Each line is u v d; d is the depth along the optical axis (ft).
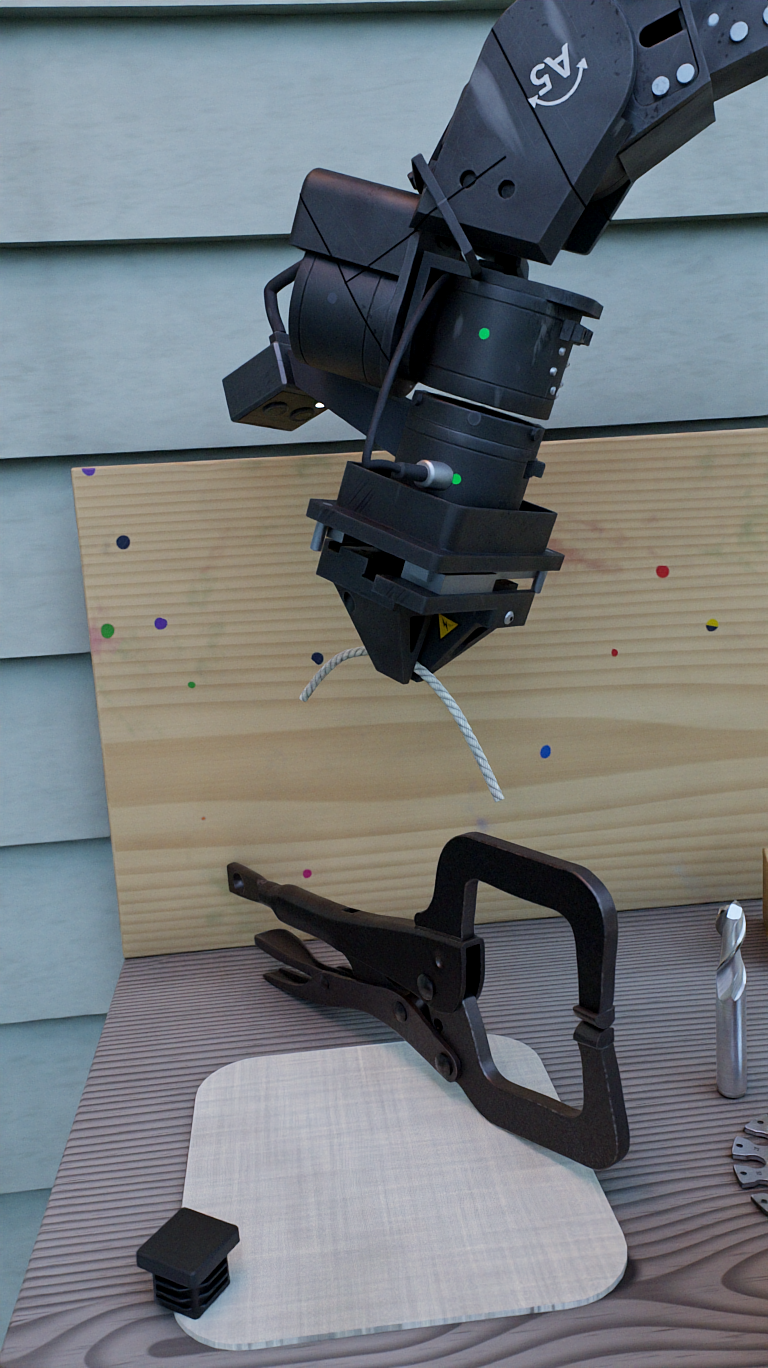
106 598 1.912
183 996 1.872
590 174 1.245
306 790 2.010
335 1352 1.094
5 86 1.921
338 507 1.440
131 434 2.018
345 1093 1.531
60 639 2.072
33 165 1.933
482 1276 1.172
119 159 1.945
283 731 1.986
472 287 1.349
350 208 1.378
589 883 1.222
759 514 2.001
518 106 1.244
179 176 1.956
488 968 1.908
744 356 2.114
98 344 2.003
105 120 1.939
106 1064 1.666
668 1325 1.105
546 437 2.132
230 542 1.916
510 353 1.352
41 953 2.191
